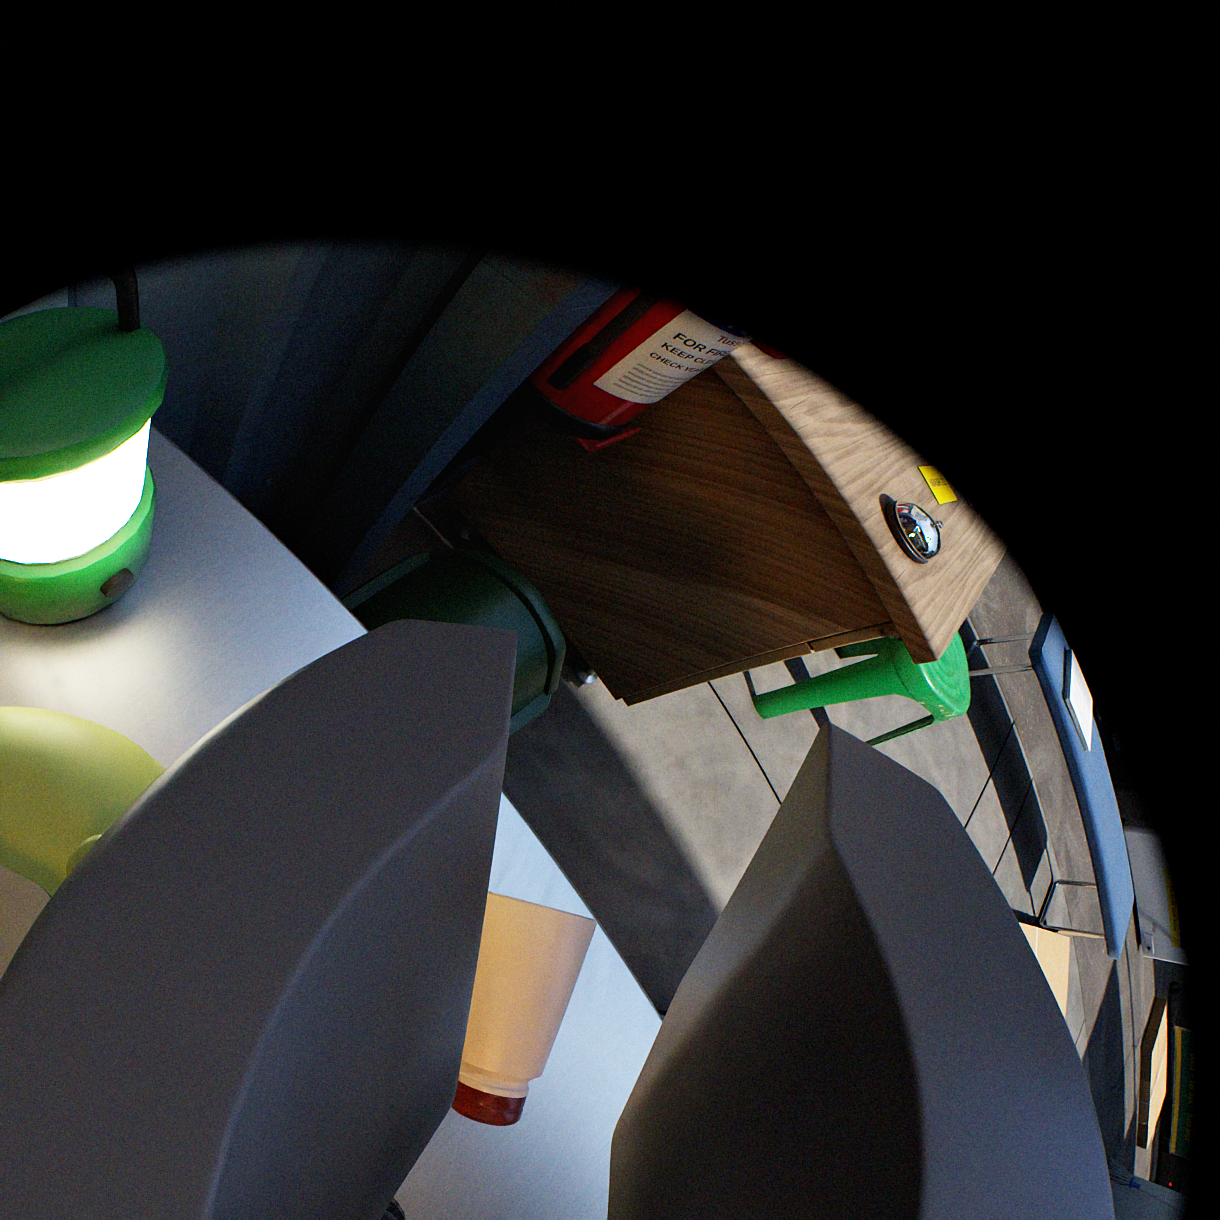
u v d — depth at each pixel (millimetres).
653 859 1366
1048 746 1839
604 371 421
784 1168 51
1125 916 1529
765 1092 57
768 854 70
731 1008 65
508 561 1054
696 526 708
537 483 841
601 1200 443
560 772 1276
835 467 465
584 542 890
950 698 993
